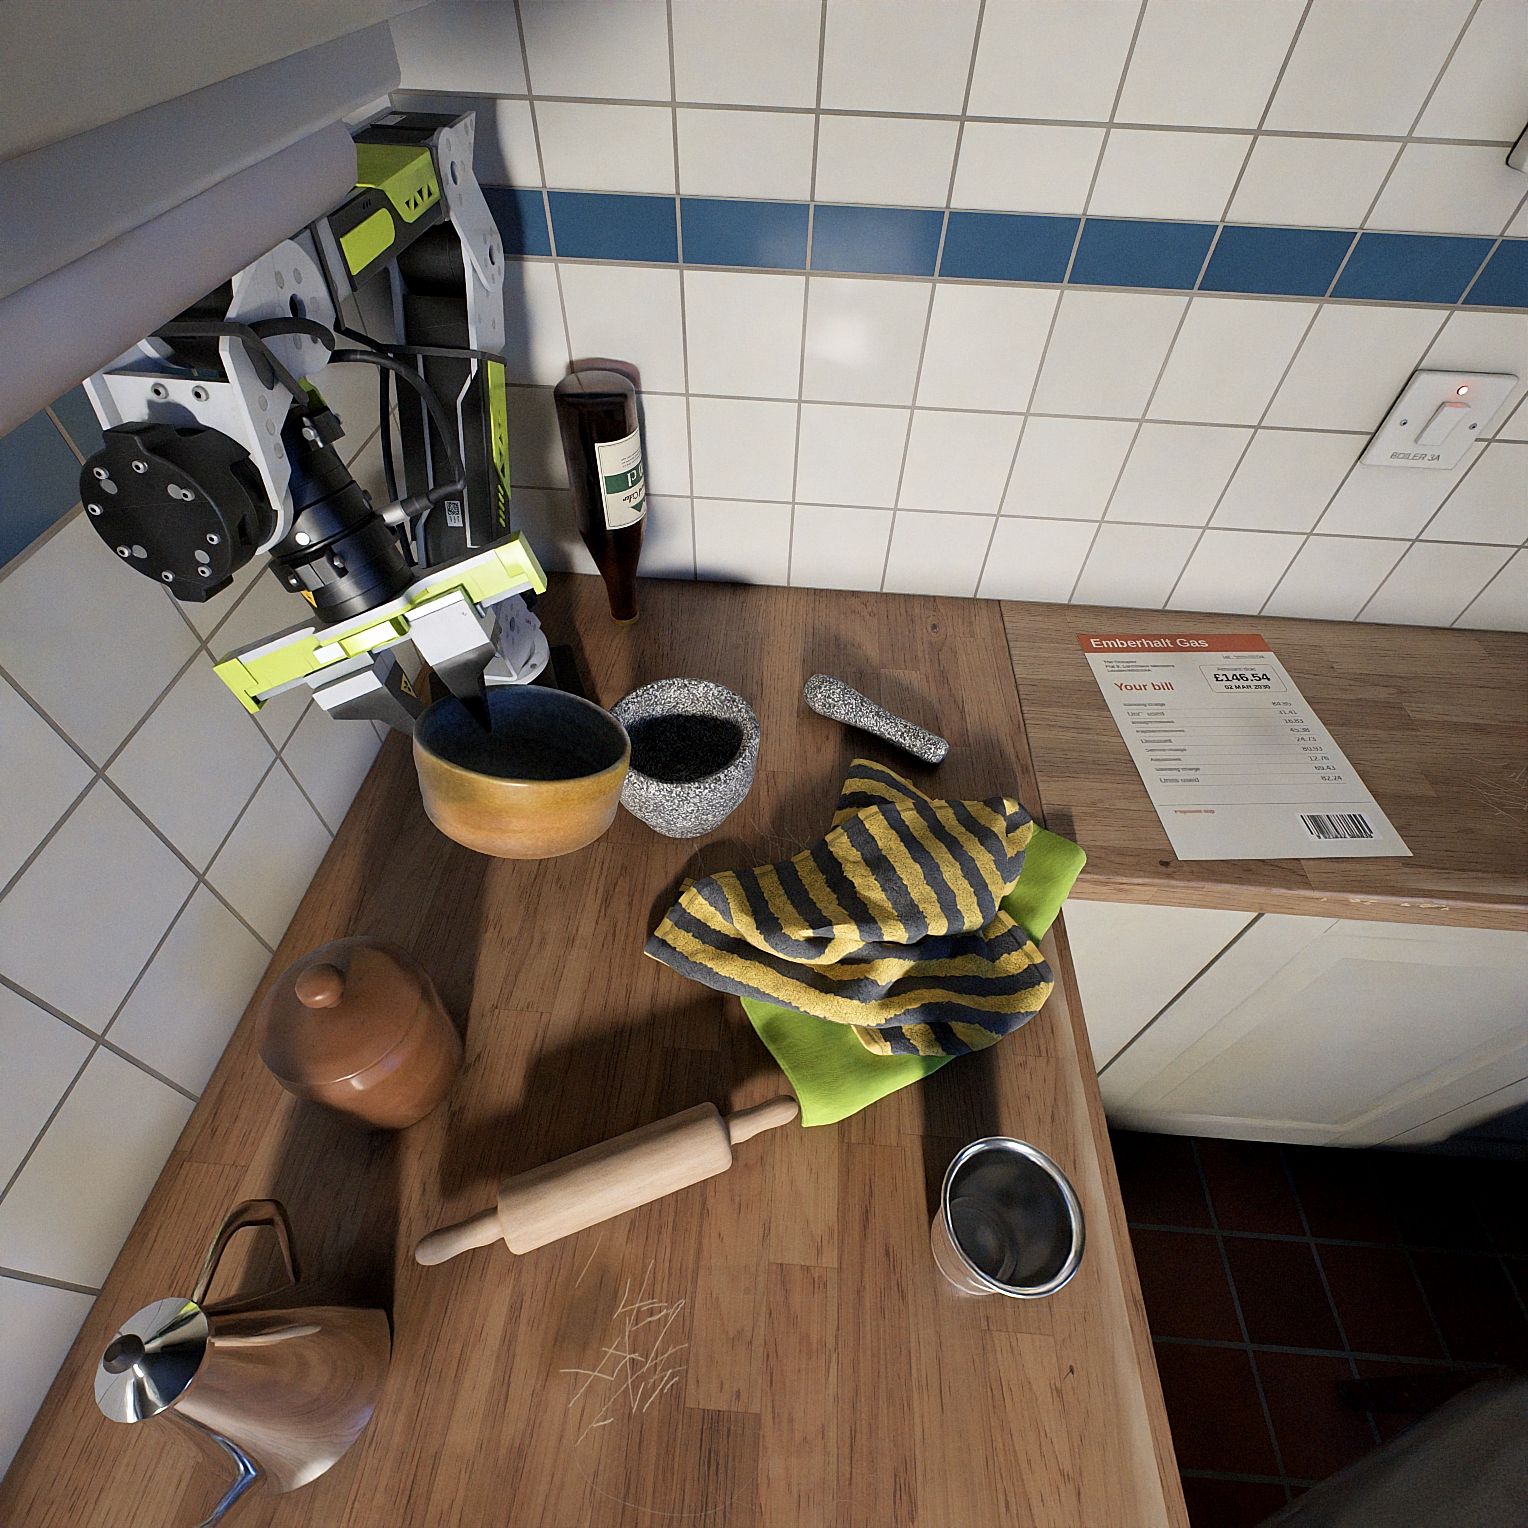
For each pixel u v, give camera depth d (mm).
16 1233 402
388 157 437
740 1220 490
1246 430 740
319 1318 402
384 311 690
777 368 726
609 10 549
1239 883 662
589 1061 551
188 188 129
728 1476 413
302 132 156
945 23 543
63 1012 420
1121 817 704
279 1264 468
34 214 104
